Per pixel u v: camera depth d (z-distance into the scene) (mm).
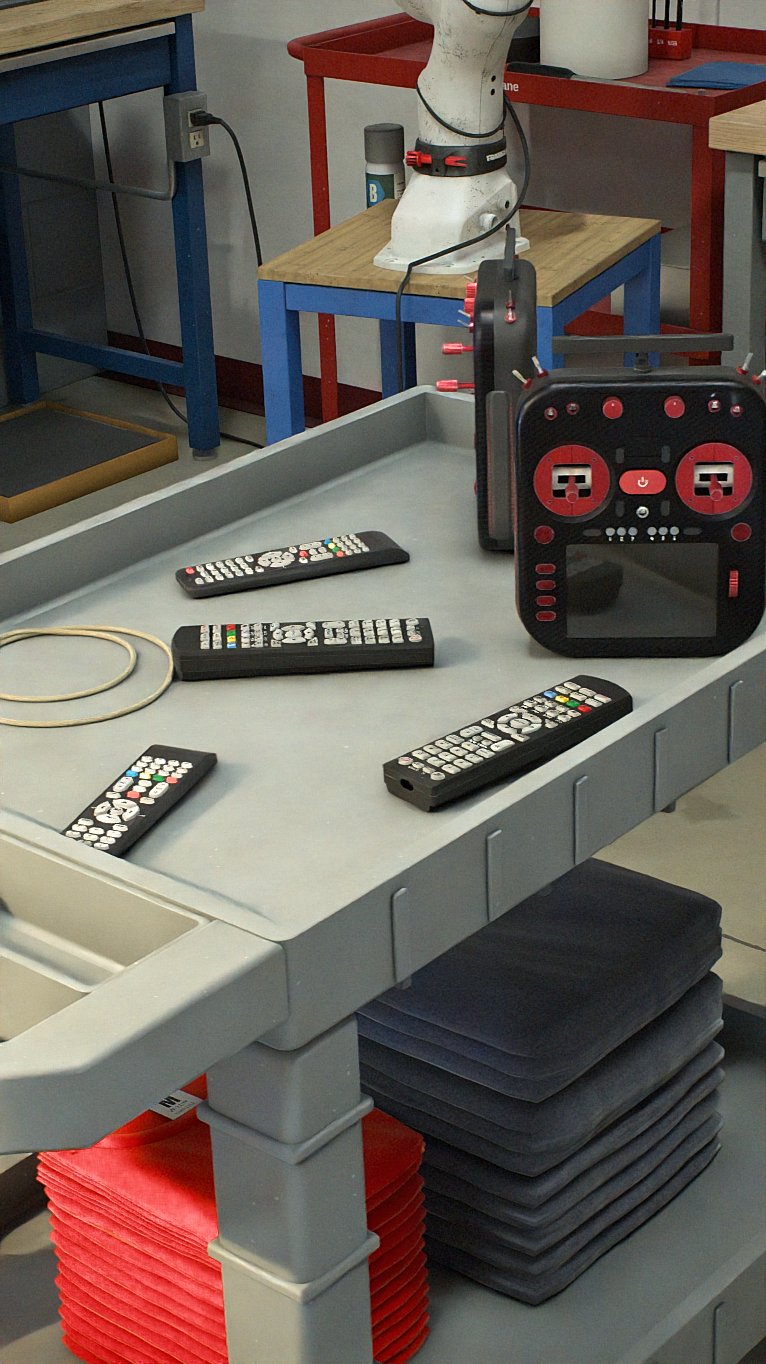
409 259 3196
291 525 2300
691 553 1956
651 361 3429
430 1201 2182
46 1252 2247
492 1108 2090
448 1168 2149
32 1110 1397
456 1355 2099
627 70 3864
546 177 4491
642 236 3319
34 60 4258
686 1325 2052
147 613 2121
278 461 2329
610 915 2212
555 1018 2059
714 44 4048
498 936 2195
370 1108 1620
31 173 4884
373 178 4091
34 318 5231
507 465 2148
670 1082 2232
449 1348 2107
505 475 2152
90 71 4400
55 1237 2071
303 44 4068
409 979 1652
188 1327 1982
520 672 1982
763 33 3982
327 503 2350
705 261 3632
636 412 1910
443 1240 2187
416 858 1593
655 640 1988
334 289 3191
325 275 3187
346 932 1550
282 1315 1642
